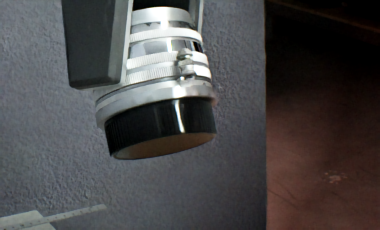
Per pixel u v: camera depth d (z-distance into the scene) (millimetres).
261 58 1196
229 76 1182
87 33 354
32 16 1061
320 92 4206
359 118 3820
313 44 5040
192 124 350
